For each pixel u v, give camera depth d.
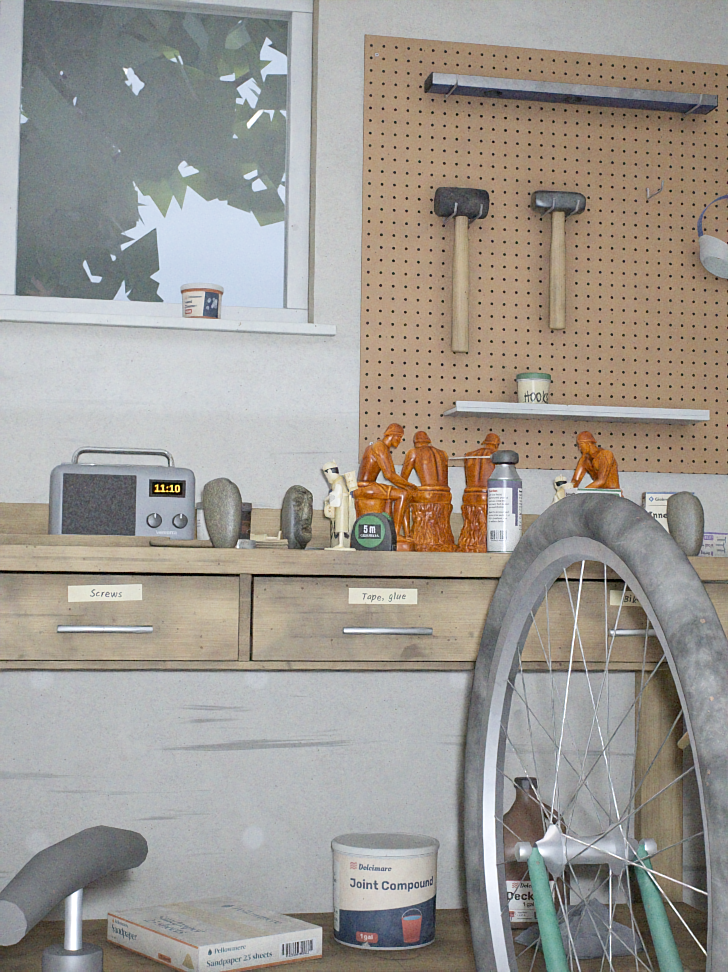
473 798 1.736
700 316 3.202
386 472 2.708
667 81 3.219
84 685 2.930
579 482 2.886
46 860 0.969
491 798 1.716
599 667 2.518
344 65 3.106
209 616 2.379
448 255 3.101
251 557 2.345
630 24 3.236
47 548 2.286
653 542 1.300
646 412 3.059
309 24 3.160
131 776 2.937
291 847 2.989
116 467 2.802
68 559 2.291
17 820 2.890
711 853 1.155
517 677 3.101
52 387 2.952
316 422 3.050
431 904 2.688
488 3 3.175
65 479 2.767
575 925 2.635
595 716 1.400
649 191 3.196
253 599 2.396
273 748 2.994
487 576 2.418
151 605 2.362
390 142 3.092
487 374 3.103
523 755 3.093
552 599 2.491
